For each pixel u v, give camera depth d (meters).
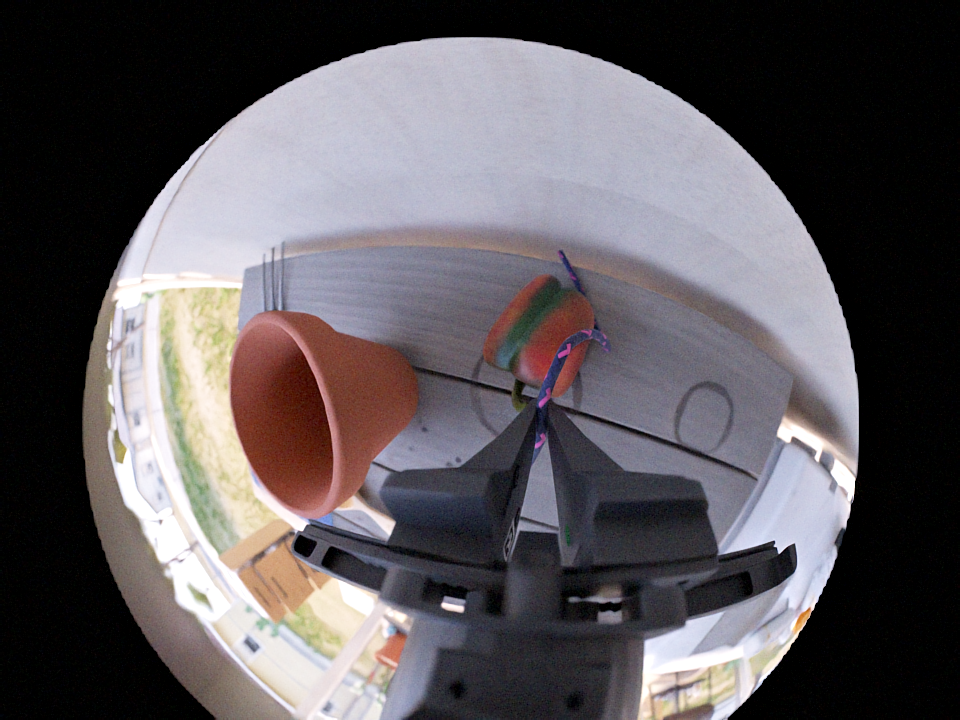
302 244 0.301
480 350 0.234
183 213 0.078
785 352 0.147
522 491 0.098
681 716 0.633
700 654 0.221
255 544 1.374
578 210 0.145
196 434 2.506
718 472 0.190
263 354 0.167
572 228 0.176
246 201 0.123
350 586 1.991
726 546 0.231
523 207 0.165
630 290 0.178
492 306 0.219
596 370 0.208
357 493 0.327
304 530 0.079
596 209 0.135
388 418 0.194
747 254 0.075
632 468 0.221
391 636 1.194
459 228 0.230
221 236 0.186
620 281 0.179
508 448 0.084
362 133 0.076
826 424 0.174
